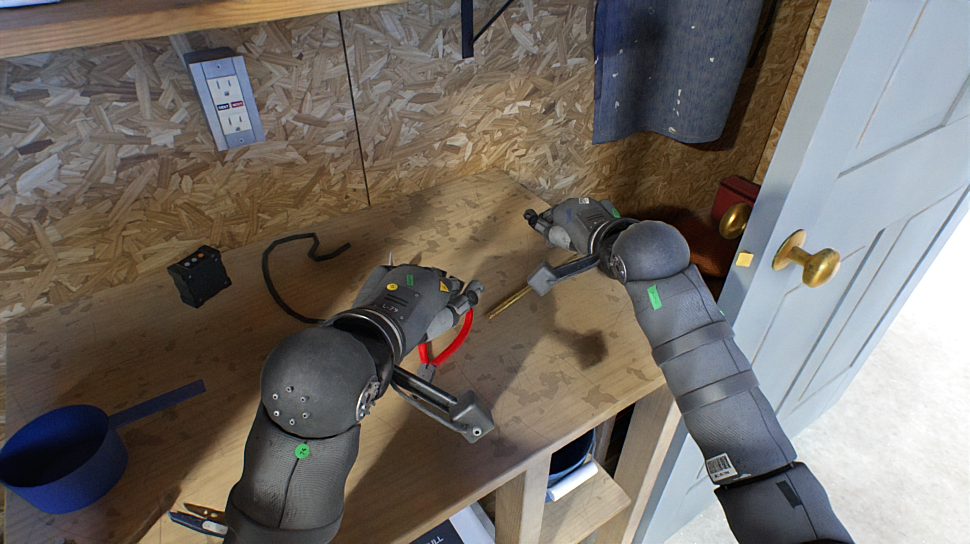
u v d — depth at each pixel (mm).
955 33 644
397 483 530
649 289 486
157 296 736
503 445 564
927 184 918
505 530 765
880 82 595
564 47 969
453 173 984
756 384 454
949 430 1605
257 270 781
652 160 1306
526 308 725
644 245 492
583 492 976
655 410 814
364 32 757
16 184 629
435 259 806
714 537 1355
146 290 745
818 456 1534
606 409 601
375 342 394
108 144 658
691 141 1128
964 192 1125
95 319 701
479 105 934
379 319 402
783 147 607
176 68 655
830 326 1084
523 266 795
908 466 1513
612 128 1140
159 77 650
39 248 678
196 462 545
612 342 679
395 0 521
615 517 1044
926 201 974
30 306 708
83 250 707
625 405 620
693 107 1088
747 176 1622
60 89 604
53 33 396
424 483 530
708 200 1568
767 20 1198
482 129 966
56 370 635
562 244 645
